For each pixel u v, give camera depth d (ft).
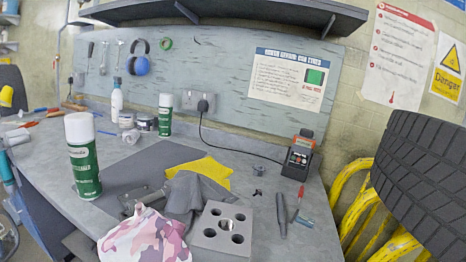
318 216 1.477
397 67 1.808
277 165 2.379
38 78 4.106
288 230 1.286
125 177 1.532
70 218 0.992
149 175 1.648
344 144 2.320
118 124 2.842
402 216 0.783
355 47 1.926
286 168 2.065
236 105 2.549
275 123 2.466
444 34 1.404
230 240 0.945
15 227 2.161
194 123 2.880
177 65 2.619
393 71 1.842
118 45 2.816
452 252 0.446
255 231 1.243
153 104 2.935
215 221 1.069
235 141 2.693
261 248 1.100
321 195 1.815
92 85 3.269
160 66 2.702
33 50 3.900
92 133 1.073
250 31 2.200
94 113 3.132
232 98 2.536
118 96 2.736
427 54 1.597
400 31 1.652
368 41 1.846
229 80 2.473
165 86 2.776
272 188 1.832
